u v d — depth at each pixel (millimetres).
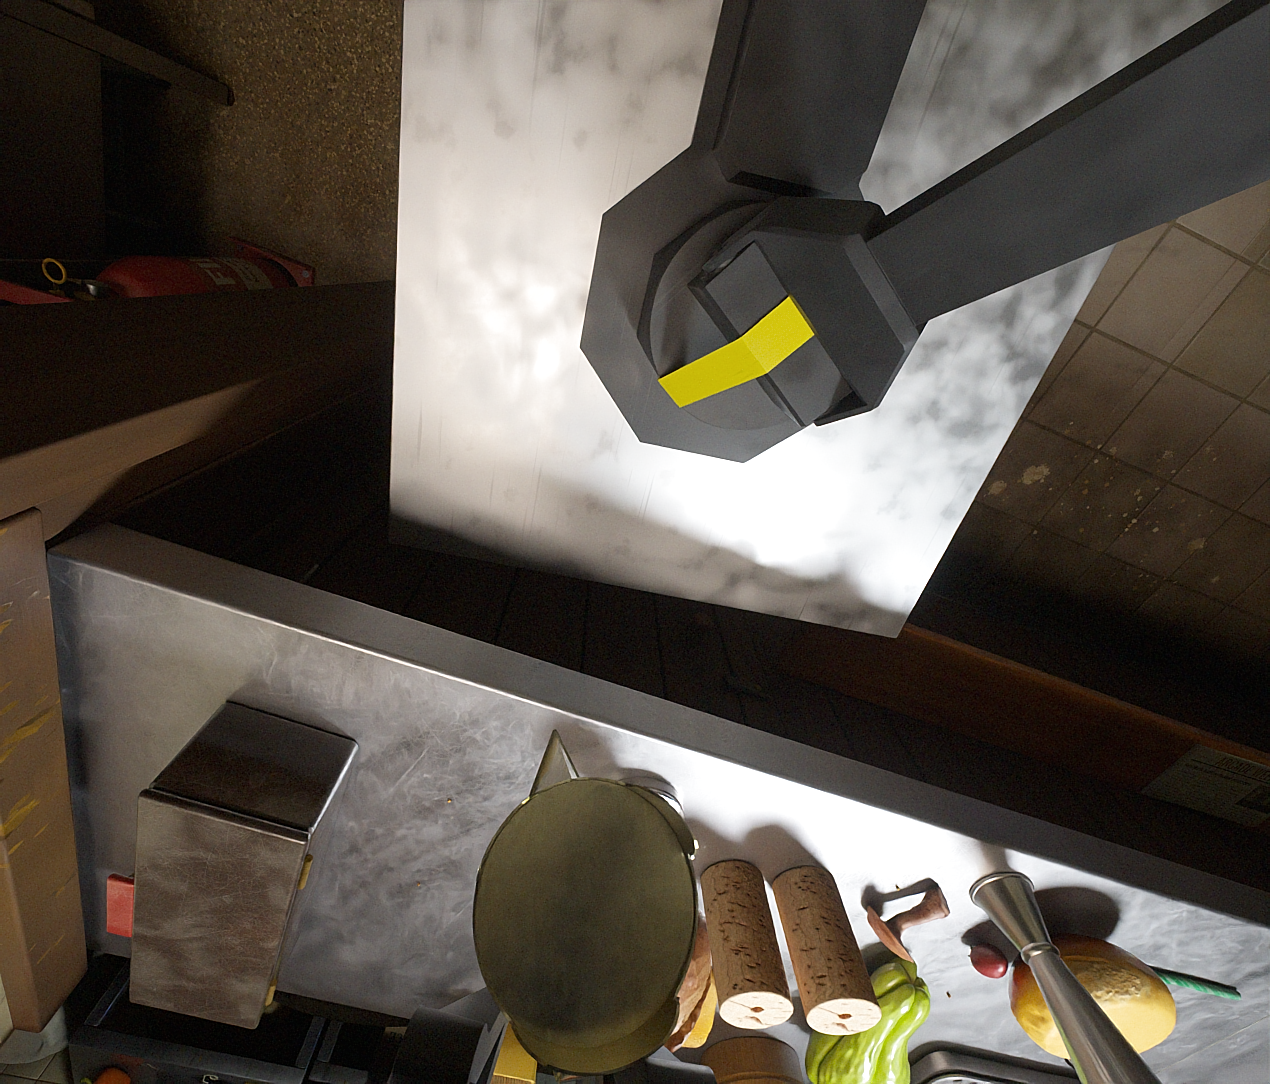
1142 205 157
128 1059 1335
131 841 405
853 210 216
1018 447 1218
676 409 410
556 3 315
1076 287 373
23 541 259
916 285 209
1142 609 1396
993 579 1372
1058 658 1204
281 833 287
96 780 376
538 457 440
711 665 678
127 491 340
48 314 373
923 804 382
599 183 354
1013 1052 507
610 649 630
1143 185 154
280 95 973
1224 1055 497
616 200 358
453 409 424
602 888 172
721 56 317
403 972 477
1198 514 1276
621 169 351
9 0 614
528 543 476
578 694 349
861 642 692
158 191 1047
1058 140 158
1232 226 1018
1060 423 1191
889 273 212
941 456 429
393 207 1046
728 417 339
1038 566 1351
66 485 275
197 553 331
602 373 400
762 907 367
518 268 378
